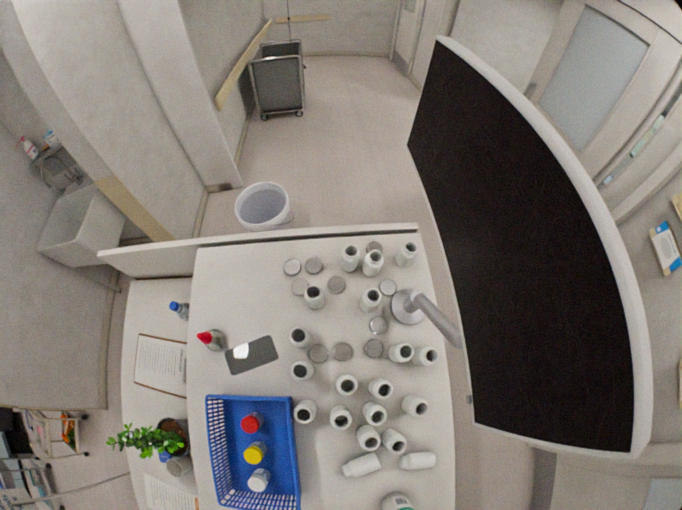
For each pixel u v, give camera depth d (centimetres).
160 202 134.6
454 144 25.3
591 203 9.2
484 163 20.4
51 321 86.9
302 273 66.6
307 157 230.9
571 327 11.0
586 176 10.0
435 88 26.3
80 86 47.7
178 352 77.7
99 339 136.0
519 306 17.1
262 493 40.2
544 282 14.1
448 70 22.0
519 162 15.4
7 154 39.4
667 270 34.3
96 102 61.9
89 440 100.5
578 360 9.9
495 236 20.3
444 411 50.6
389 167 226.8
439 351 57.6
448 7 151.8
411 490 41.1
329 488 42.2
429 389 53.4
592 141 71.2
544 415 11.8
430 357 54.8
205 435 46.6
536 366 14.1
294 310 62.2
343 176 219.8
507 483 101.8
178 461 52.7
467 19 195.9
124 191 100.1
